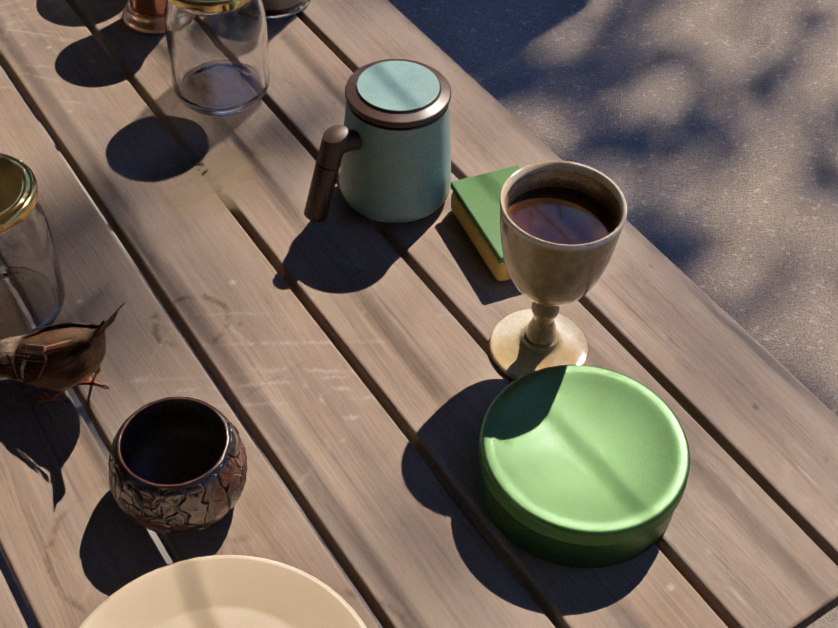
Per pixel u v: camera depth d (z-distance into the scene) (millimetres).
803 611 758
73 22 1158
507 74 2346
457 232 980
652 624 748
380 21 1178
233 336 895
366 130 919
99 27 1154
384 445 833
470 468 823
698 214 2094
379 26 1173
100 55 1124
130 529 779
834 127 2278
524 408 805
